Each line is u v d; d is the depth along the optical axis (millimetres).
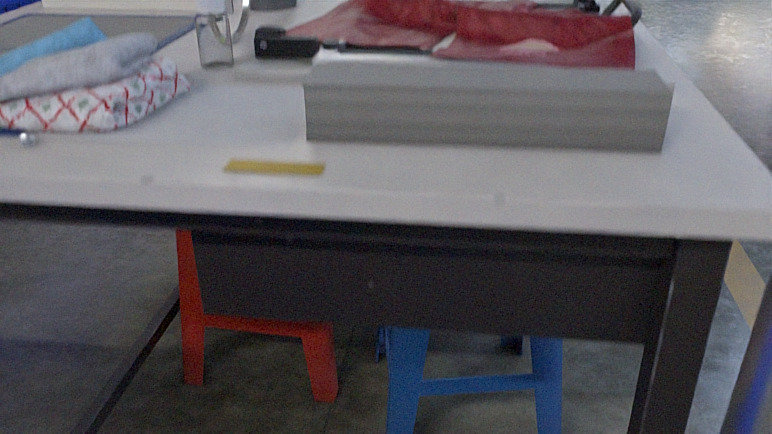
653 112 576
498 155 591
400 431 1272
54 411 1434
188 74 814
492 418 1404
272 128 653
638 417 652
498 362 1556
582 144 595
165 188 553
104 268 1923
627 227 518
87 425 1176
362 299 669
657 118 577
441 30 936
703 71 3539
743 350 1585
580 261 620
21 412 1432
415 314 669
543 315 651
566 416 1407
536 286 637
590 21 846
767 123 2871
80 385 1503
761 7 4914
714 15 4698
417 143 612
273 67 793
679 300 575
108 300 1786
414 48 825
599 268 620
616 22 838
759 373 338
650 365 619
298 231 600
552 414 1284
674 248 563
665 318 585
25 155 601
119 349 1610
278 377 1519
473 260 633
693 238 548
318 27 956
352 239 597
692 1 5126
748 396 347
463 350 1595
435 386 1237
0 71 700
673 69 813
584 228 523
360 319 680
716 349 1589
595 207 514
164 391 1483
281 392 1477
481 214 528
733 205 505
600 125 586
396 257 642
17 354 1598
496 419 1401
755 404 344
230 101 724
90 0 1162
